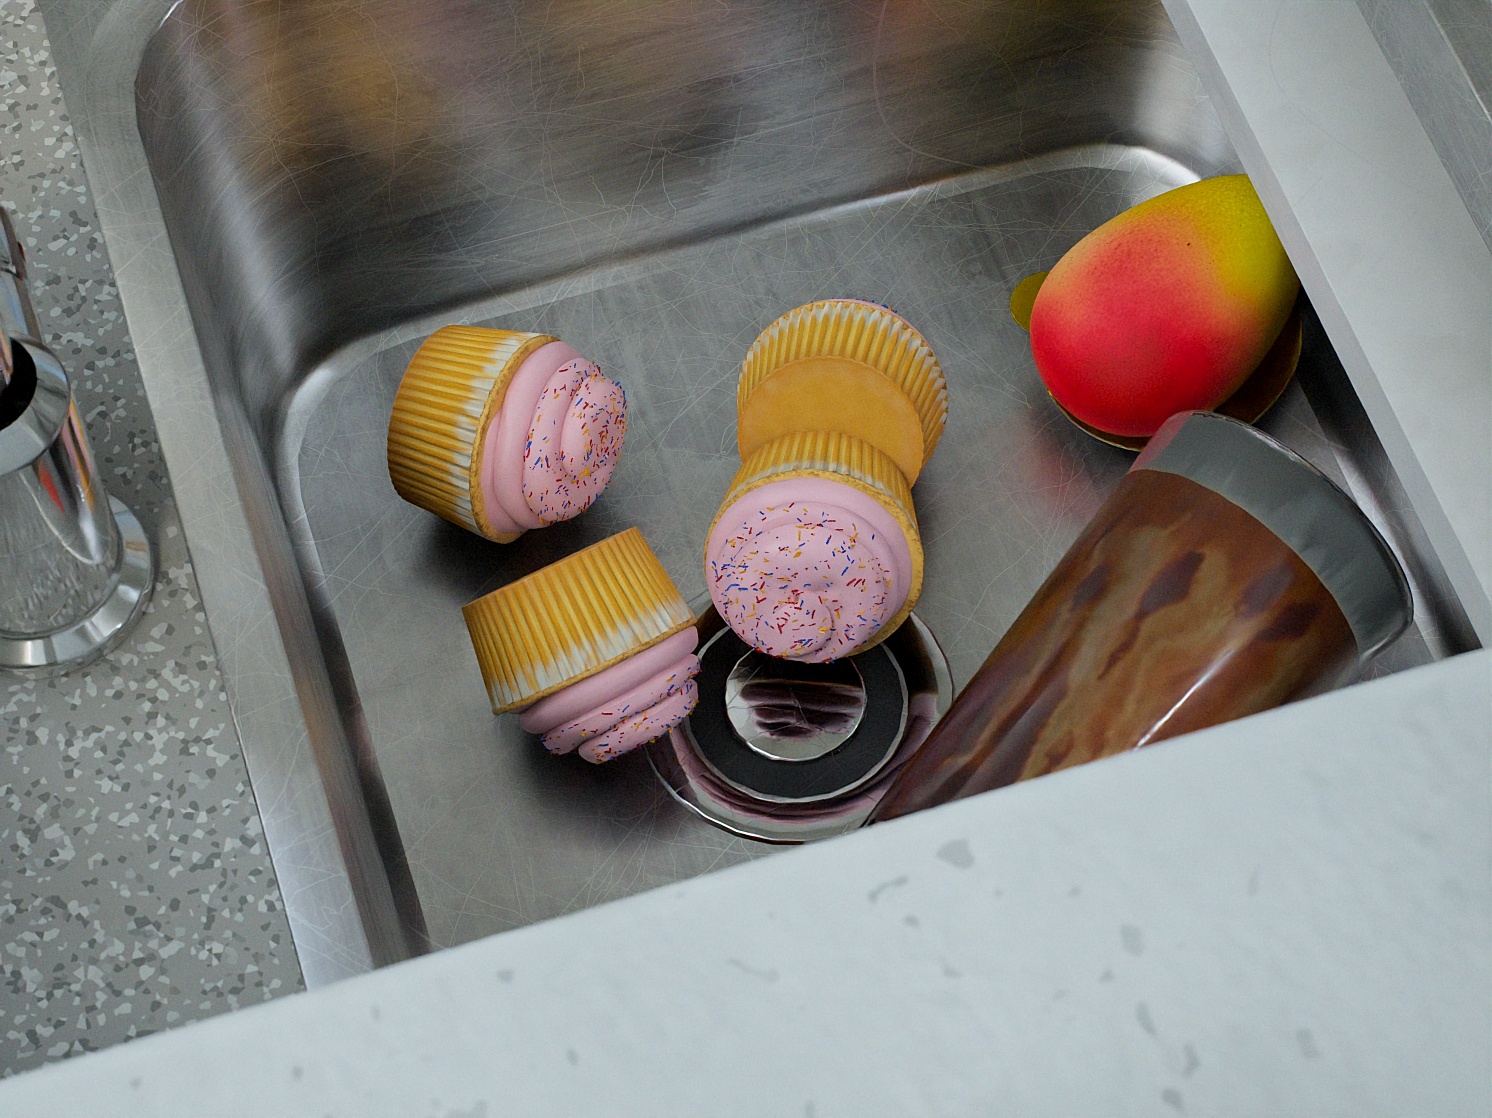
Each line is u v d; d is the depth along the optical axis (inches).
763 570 37.28
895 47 40.74
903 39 40.67
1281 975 18.58
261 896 30.83
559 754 37.93
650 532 40.25
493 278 41.77
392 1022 18.55
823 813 38.19
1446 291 35.59
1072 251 40.21
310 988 30.30
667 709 37.37
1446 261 35.80
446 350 39.07
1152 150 42.86
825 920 18.81
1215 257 39.37
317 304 40.94
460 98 39.23
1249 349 39.63
